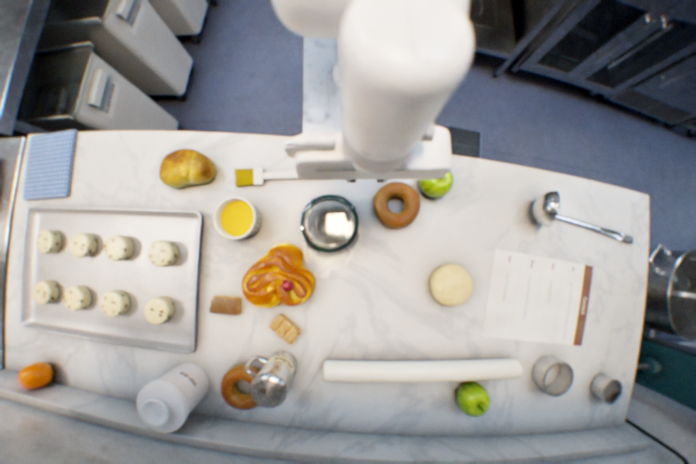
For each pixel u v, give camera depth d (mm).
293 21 138
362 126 155
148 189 505
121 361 499
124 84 895
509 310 513
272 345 505
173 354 502
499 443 484
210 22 1414
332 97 633
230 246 506
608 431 498
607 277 519
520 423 512
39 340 496
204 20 1413
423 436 505
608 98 1453
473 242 514
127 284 500
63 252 498
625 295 520
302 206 510
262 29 1418
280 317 491
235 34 1415
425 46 99
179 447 428
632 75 1084
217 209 461
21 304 478
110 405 468
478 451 461
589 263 519
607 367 517
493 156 1431
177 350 483
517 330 513
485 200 516
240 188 508
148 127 1079
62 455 345
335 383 506
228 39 1414
